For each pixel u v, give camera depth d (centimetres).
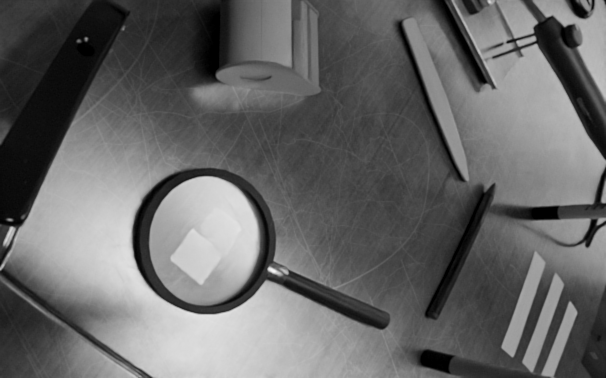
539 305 47.9
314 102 33.6
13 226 13.3
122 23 21.5
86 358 24.3
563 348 50.5
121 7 22.4
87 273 24.8
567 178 52.7
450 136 40.5
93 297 24.8
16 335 22.5
